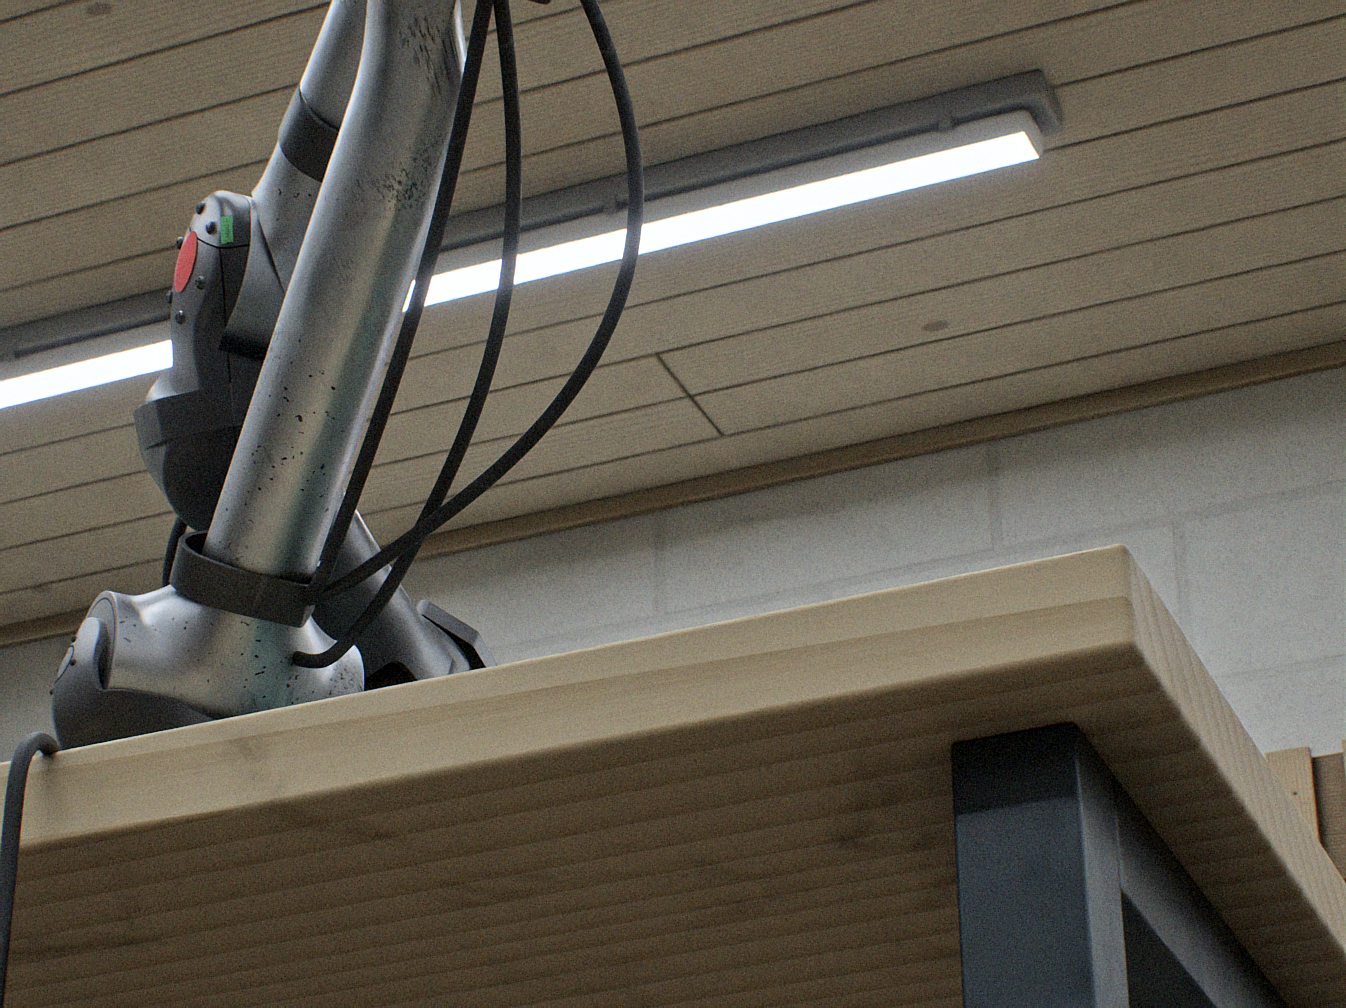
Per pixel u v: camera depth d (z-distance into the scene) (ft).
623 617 15.231
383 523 15.741
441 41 4.014
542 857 3.493
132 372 14.027
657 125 12.867
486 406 14.768
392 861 3.502
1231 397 14.437
